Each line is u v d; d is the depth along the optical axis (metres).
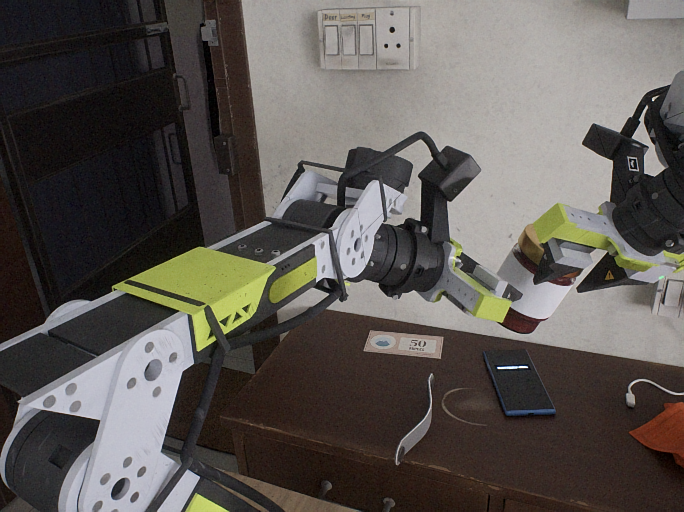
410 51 0.866
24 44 1.695
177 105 2.442
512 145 0.905
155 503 0.333
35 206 1.793
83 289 2.004
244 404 0.925
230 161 1.073
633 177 0.550
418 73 0.911
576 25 0.805
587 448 0.807
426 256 0.546
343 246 0.453
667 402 0.881
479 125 0.911
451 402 0.905
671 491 0.736
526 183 0.923
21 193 1.722
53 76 1.815
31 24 1.719
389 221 1.040
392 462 0.809
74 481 0.287
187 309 0.331
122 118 2.121
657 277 0.582
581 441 0.819
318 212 0.468
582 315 0.983
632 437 0.821
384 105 0.953
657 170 0.846
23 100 1.716
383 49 0.879
